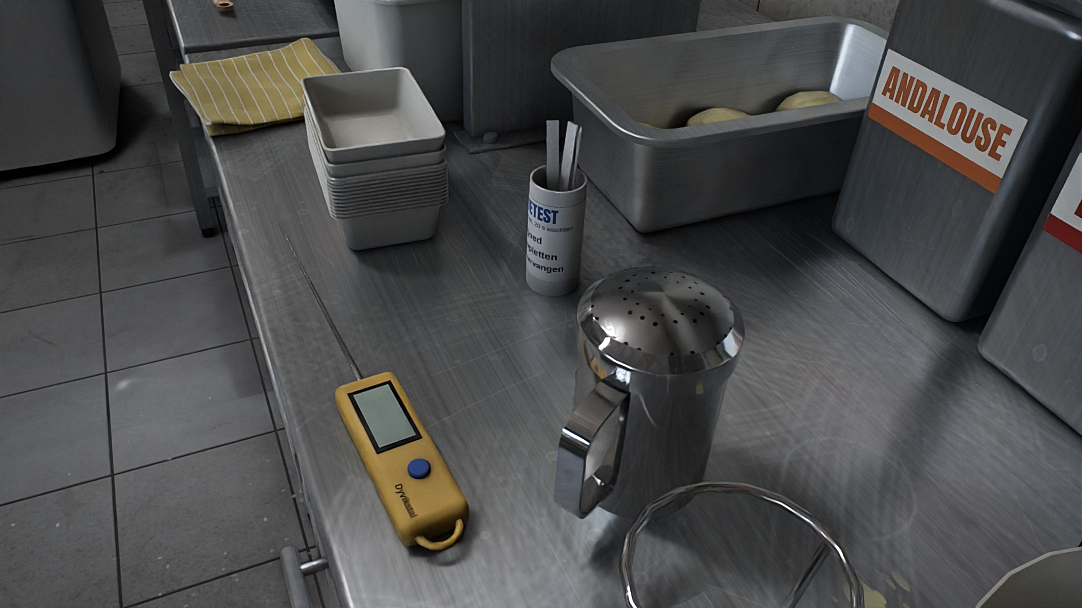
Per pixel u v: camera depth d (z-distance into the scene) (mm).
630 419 393
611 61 693
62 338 1859
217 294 2006
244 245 619
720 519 441
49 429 1648
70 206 2281
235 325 1919
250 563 1430
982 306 570
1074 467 480
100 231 2193
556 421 492
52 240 2152
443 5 711
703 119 719
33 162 2358
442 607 394
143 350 1839
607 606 398
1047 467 479
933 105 542
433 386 510
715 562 420
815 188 688
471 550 419
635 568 415
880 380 532
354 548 417
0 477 1551
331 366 520
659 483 418
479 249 628
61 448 1612
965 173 531
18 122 2282
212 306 1969
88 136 2389
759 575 415
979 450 488
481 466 462
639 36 769
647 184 611
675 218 644
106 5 3496
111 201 2309
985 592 413
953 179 542
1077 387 488
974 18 502
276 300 570
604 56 688
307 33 958
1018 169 500
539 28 722
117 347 1844
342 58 902
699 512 444
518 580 407
